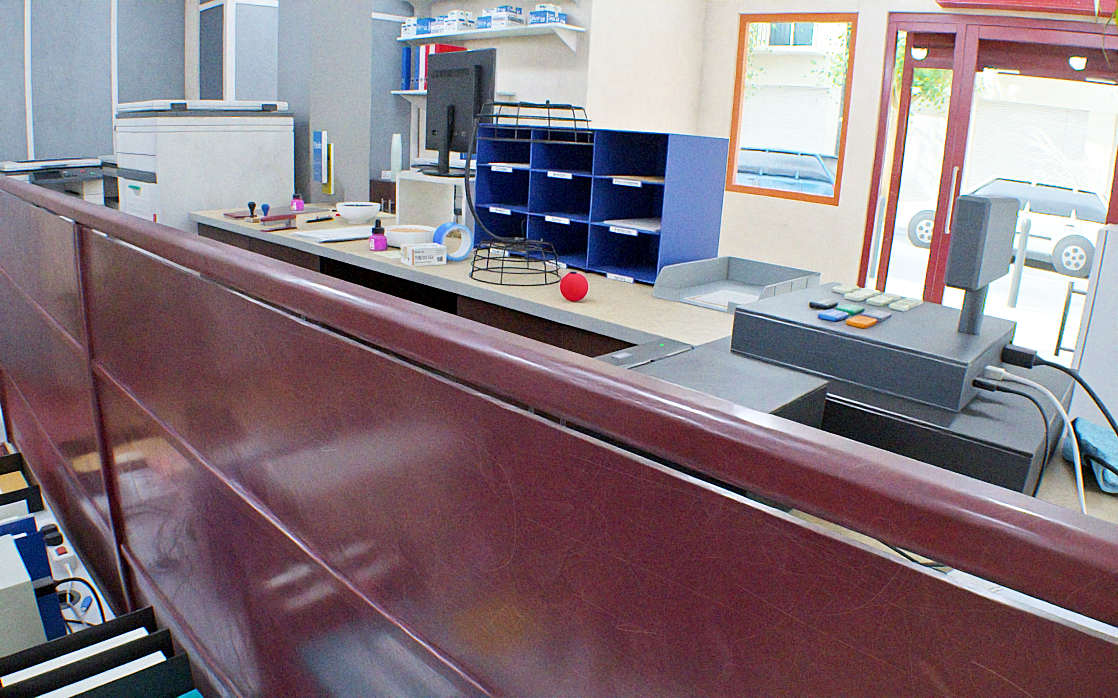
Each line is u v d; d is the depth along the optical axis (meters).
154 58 4.836
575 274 1.573
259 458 0.887
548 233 2.090
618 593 0.509
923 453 0.708
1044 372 0.900
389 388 0.657
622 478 0.488
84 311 1.378
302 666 0.929
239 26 4.544
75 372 1.577
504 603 0.600
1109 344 1.371
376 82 5.423
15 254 1.981
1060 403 0.781
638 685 0.511
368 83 3.344
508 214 2.065
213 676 1.246
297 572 0.874
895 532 0.349
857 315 0.887
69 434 1.766
